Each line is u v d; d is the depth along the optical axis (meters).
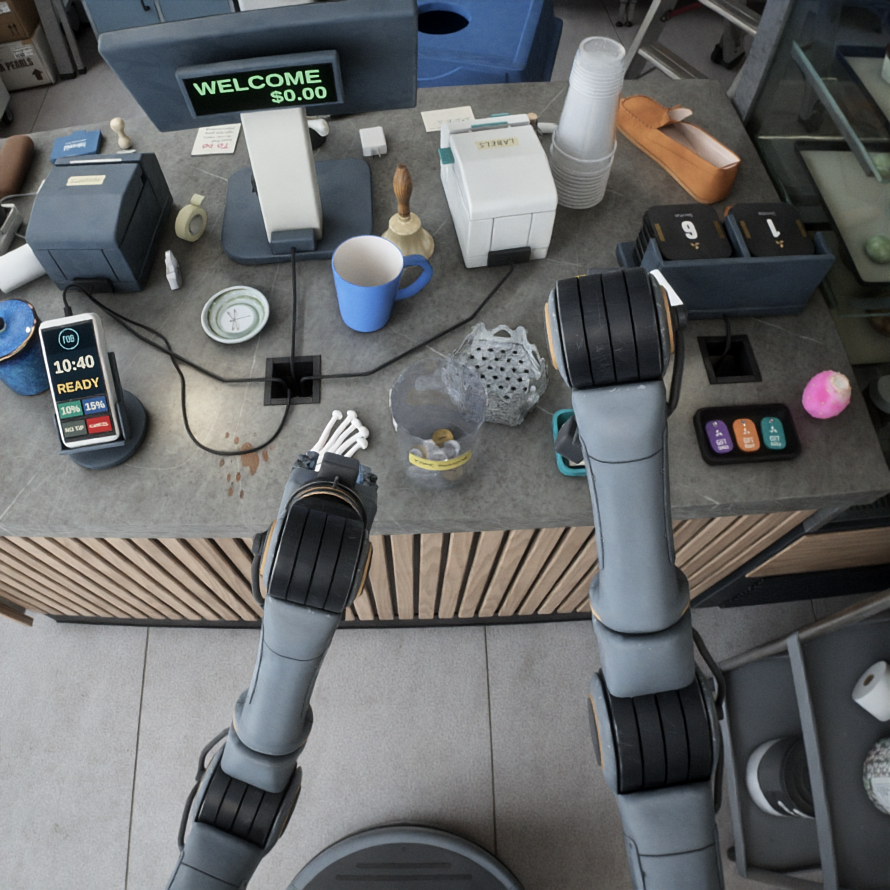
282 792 0.600
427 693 1.546
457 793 1.425
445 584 1.244
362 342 0.962
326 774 1.486
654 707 0.449
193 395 0.958
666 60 2.093
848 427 0.794
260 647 0.531
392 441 0.883
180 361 0.989
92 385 0.872
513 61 1.342
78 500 0.902
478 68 1.320
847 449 0.781
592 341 0.388
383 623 1.602
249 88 0.808
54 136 1.301
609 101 0.871
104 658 1.687
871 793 0.874
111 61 0.813
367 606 1.408
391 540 1.027
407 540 1.018
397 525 0.844
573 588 1.321
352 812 1.436
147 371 0.988
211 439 0.920
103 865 1.434
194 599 1.399
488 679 1.543
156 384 0.975
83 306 1.067
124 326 1.018
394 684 1.567
